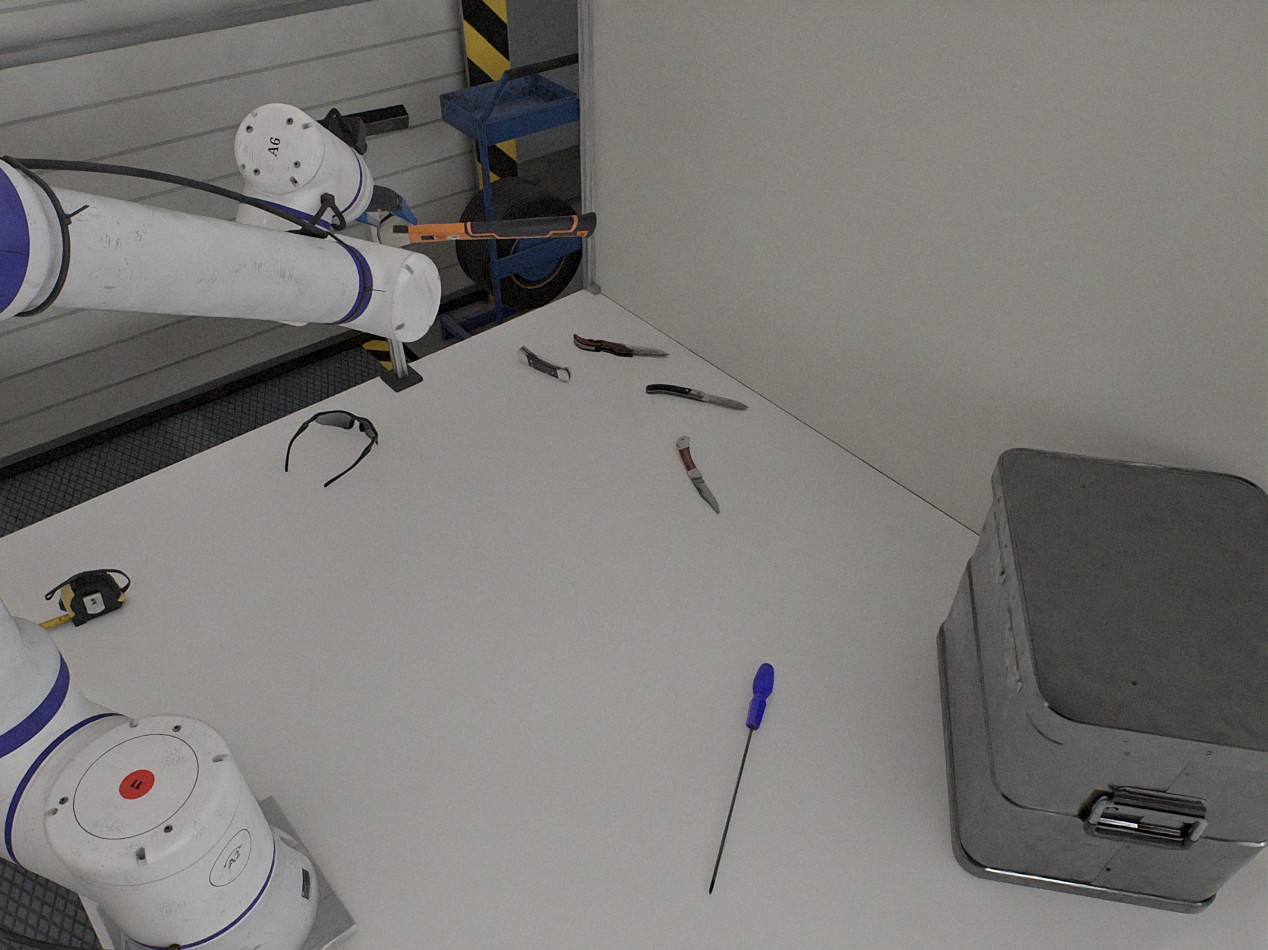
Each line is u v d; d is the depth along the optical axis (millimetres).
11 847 857
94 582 1319
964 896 1095
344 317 981
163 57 2323
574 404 1755
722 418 1737
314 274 897
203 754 867
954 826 1137
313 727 1234
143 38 2272
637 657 1333
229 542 1472
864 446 1642
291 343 2996
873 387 1563
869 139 1351
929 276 1379
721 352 1824
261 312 861
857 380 1583
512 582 1429
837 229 1469
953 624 1291
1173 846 978
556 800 1169
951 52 1199
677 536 1511
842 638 1369
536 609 1391
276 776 1181
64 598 1310
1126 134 1085
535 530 1511
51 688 871
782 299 1631
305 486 1571
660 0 1533
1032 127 1164
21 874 1835
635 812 1160
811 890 1095
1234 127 1000
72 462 2708
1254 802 926
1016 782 986
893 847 1137
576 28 3544
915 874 1113
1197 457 1195
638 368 1845
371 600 1395
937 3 1184
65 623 1347
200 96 2426
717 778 1197
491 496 1566
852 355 1566
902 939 1057
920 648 1359
